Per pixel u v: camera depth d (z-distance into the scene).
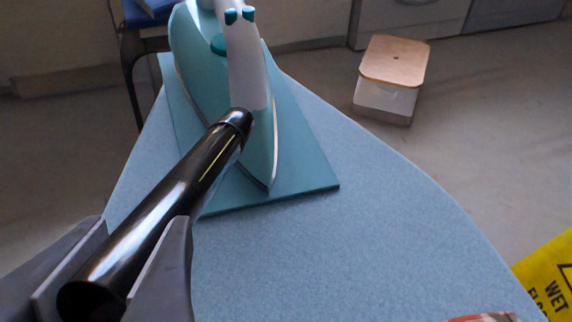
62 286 0.088
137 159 0.488
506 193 1.643
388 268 0.405
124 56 1.388
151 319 0.076
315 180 0.467
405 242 0.424
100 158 1.706
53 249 0.099
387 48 1.916
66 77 1.922
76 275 0.089
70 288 0.088
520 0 2.319
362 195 0.462
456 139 1.834
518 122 1.919
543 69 2.197
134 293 0.085
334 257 0.411
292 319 0.370
